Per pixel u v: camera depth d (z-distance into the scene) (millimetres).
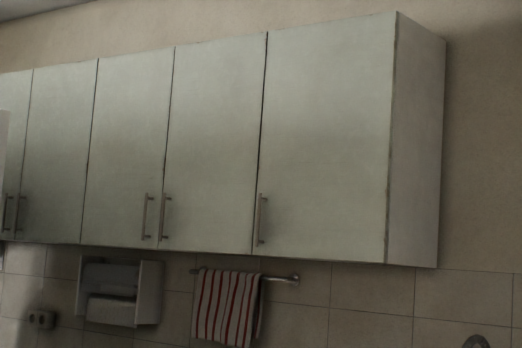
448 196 2354
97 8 3525
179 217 2573
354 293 2504
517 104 2263
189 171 2575
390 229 2121
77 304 3135
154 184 2667
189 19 3149
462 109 2366
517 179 2232
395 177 2150
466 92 2366
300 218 2275
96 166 2867
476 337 2015
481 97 2334
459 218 2322
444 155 2381
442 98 2400
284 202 2318
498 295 2218
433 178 2338
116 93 2857
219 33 3036
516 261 2200
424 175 2291
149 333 3036
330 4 2727
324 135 2265
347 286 2524
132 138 2769
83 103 2966
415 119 2253
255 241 2317
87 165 2901
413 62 2251
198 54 2627
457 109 2376
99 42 3481
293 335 2624
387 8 2582
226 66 2541
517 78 2274
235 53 2525
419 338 2346
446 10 2447
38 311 3404
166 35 3219
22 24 3872
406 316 2383
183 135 2616
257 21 2924
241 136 2458
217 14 3057
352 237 2158
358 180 2173
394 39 2167
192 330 2804
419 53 2282
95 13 3528
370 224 2129
